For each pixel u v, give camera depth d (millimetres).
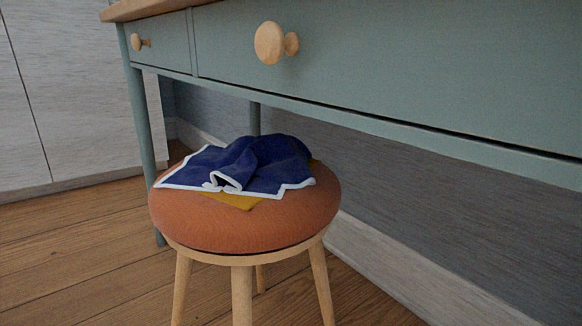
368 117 211
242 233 376
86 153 1372
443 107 168
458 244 680
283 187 441
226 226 379
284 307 802
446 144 171
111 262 957
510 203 581
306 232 410
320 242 563
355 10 201
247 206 398
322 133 966
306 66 251
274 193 430
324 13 223
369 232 873
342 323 760
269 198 421
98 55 1294
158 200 435
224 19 346
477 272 659
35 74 1189
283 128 1136
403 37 178
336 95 231
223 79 380
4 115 1170
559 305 554
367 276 906
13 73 1151
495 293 639
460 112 161
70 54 1236
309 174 463
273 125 1187
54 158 1305
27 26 1138
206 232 378
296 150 525
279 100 292
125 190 1426
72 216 1207
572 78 125
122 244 1043
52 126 1269
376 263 873
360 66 207
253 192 431
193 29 424
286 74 275
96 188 1441
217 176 443
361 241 903
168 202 421
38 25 1155
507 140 147
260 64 306
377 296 844
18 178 1252
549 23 127
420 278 762
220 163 509
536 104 135
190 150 1983
